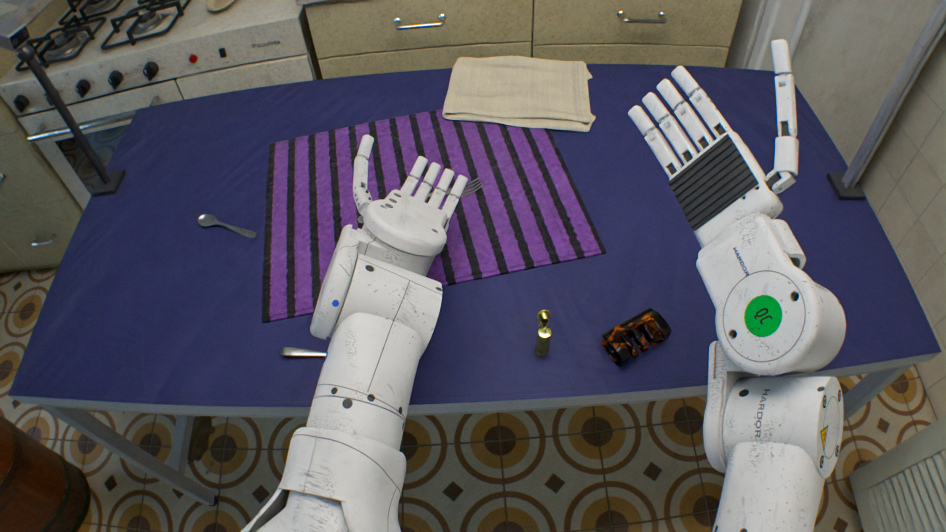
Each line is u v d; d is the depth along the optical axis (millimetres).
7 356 1506
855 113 1285
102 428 841
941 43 1177
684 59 1208
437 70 1060
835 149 916
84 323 731
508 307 733
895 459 991
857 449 1279
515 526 1232
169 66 1120
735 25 1126
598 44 1175
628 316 720
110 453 1322
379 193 857
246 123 990
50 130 1137
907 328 686
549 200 838
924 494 895
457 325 719
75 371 681
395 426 407
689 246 785
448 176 732
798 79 1200
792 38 1047
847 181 832
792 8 1035
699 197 458
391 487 387
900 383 1379
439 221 551
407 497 1279
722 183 440
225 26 1083
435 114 969
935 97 1230
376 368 411
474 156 900
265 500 1269
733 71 1057
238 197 872
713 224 446
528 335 708
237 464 1323
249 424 1390
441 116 965
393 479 390
